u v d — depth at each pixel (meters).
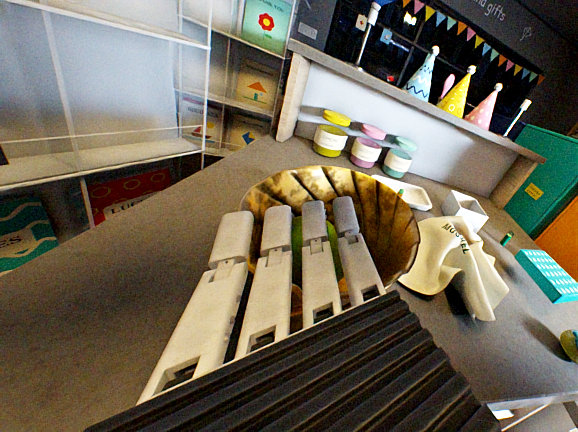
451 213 0.513
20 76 0.236
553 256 0.633
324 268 0.094
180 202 0.268
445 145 0.701
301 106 0.567
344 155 0.617
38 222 0.293
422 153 0.701
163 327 0.167
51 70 0.253
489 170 0.784
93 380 0.135
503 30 2.795
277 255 0.099
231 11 0.549
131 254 0.200
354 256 0.103
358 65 0.536
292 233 0.161
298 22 2.395
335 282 0.088
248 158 0.409
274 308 0.074
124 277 0.184
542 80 3.172
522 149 0.648
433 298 0.302
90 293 0.167
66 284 0.166
